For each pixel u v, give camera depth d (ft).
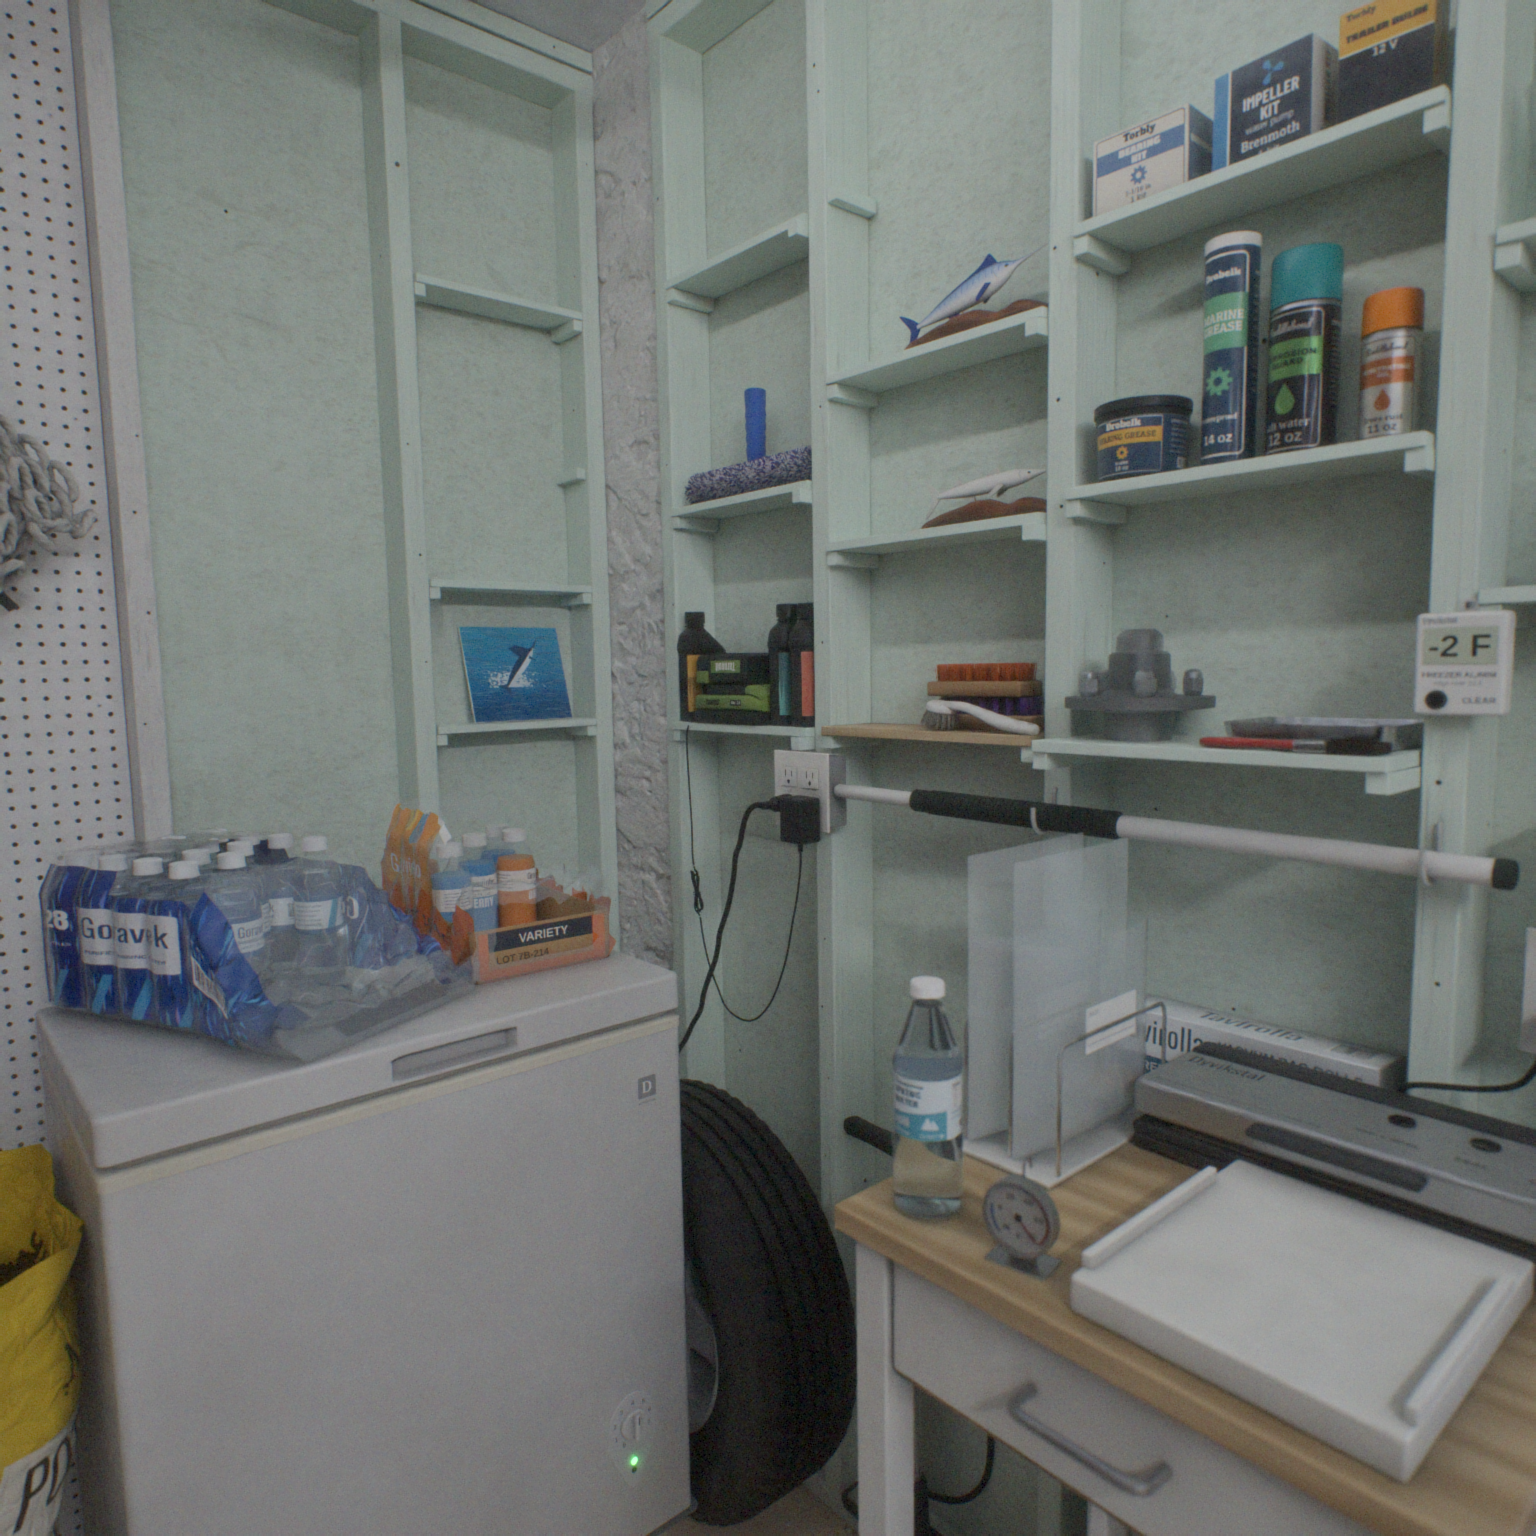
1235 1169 3.039
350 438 5.696
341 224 5.593
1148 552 4.038
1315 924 3.676
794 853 5.752
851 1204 3.063
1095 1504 2.569
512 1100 4.330
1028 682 4.342
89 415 4.857
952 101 4.561
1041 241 4.284
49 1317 3.473
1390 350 3.140
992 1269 2.723
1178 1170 3.233
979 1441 5.066
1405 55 3.064
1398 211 3.308
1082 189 3.849
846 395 4.869
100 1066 3.813
